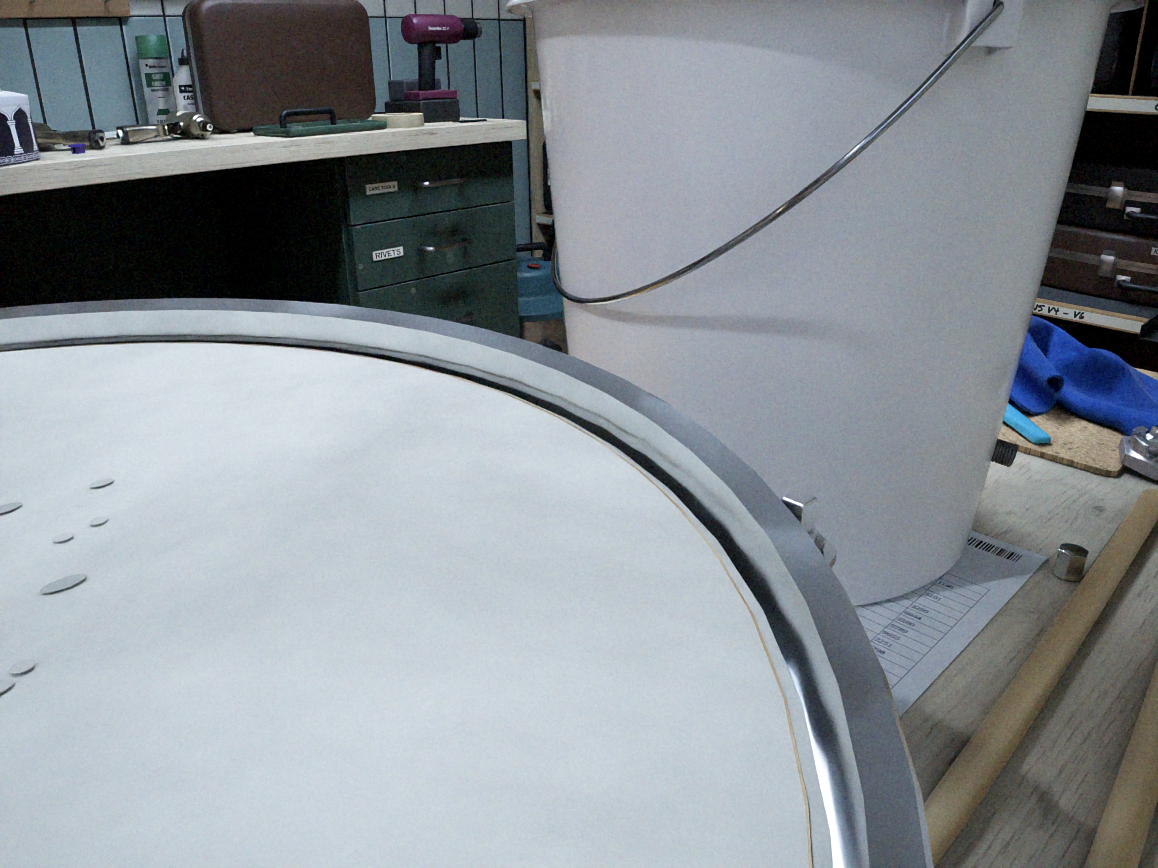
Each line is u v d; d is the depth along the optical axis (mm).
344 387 240
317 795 106
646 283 355
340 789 107
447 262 1861
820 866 97
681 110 314
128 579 151
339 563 156
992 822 285
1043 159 325
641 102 322
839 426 352
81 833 100
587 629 137
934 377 349
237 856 97
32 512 174
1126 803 273
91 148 1428
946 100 294
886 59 286
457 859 97
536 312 2313
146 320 285
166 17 1883
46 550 160
